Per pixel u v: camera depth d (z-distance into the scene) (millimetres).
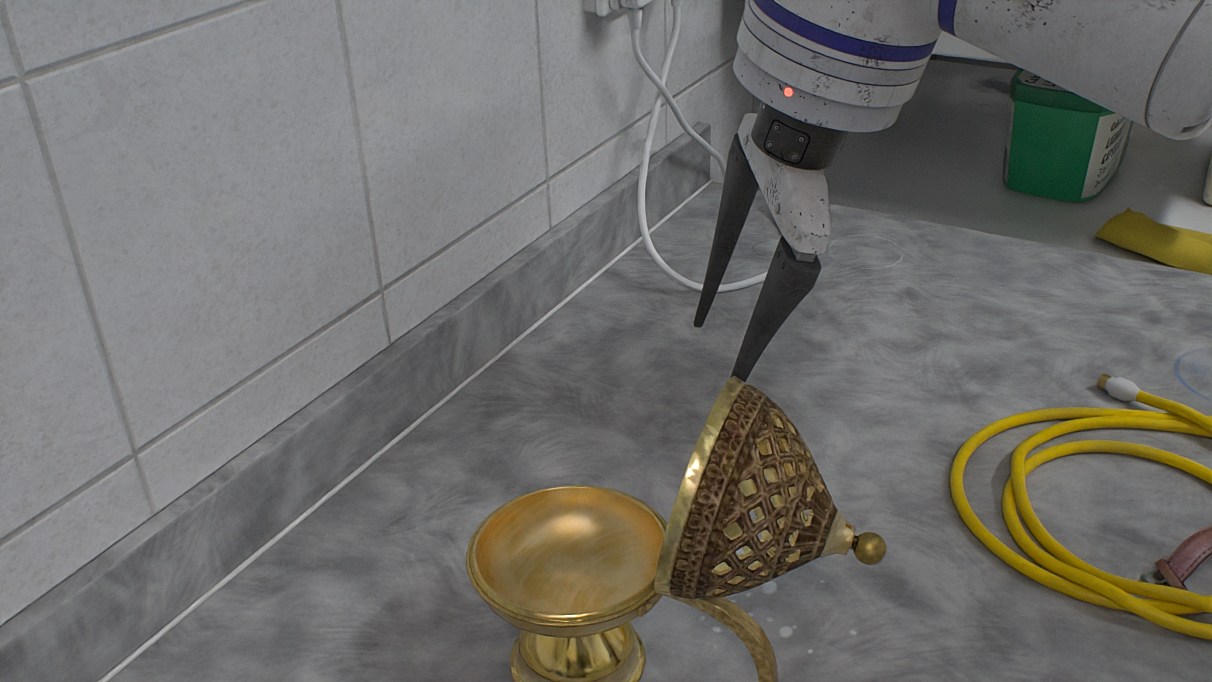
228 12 581
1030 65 525
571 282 934
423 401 790
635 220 1009
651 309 915
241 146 610
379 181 715
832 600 629
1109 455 732
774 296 633
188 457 629
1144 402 769
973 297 915
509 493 719
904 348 852
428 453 758
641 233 935
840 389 807
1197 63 466
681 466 737
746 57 602
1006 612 617
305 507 706
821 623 614
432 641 612
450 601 638
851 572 647
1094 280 932
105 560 586
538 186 880
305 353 692
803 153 623
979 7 514
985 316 888
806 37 565
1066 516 683
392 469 744
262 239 639
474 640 612
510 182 844
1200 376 807
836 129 591
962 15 525
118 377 575
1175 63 471
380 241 729
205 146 589
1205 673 576
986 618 613
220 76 587
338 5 648
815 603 627
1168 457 718
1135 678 575
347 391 717
